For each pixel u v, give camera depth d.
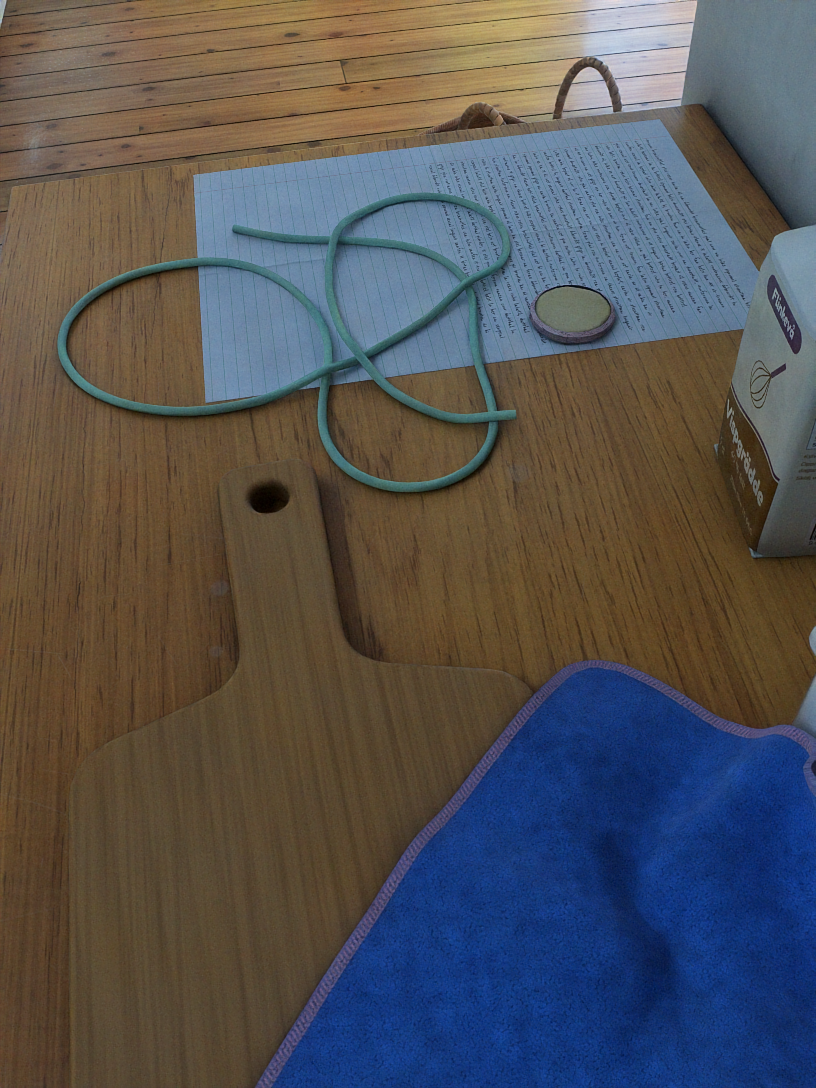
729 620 0.413
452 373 0.513
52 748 0.387
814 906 0.329
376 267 0.570
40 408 0.508
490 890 0.322
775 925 0.326
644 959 0.314
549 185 0.617
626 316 0.536
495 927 0.316
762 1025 0.299
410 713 0.375
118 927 0.329
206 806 0.355
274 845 0.345
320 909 0.330
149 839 0.348
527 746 0.362
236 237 0.594
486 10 2.769
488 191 0.615
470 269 0.566
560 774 0.355
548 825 0.343
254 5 2.844
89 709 0.397
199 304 0.556
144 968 0.320
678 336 0.524
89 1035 0.308
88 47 2.720
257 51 2.662
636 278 0.556
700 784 0.363
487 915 0.318
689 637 0.408
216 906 0.332
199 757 0.367
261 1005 0.312
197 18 2.805
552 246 0.577
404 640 0.412
